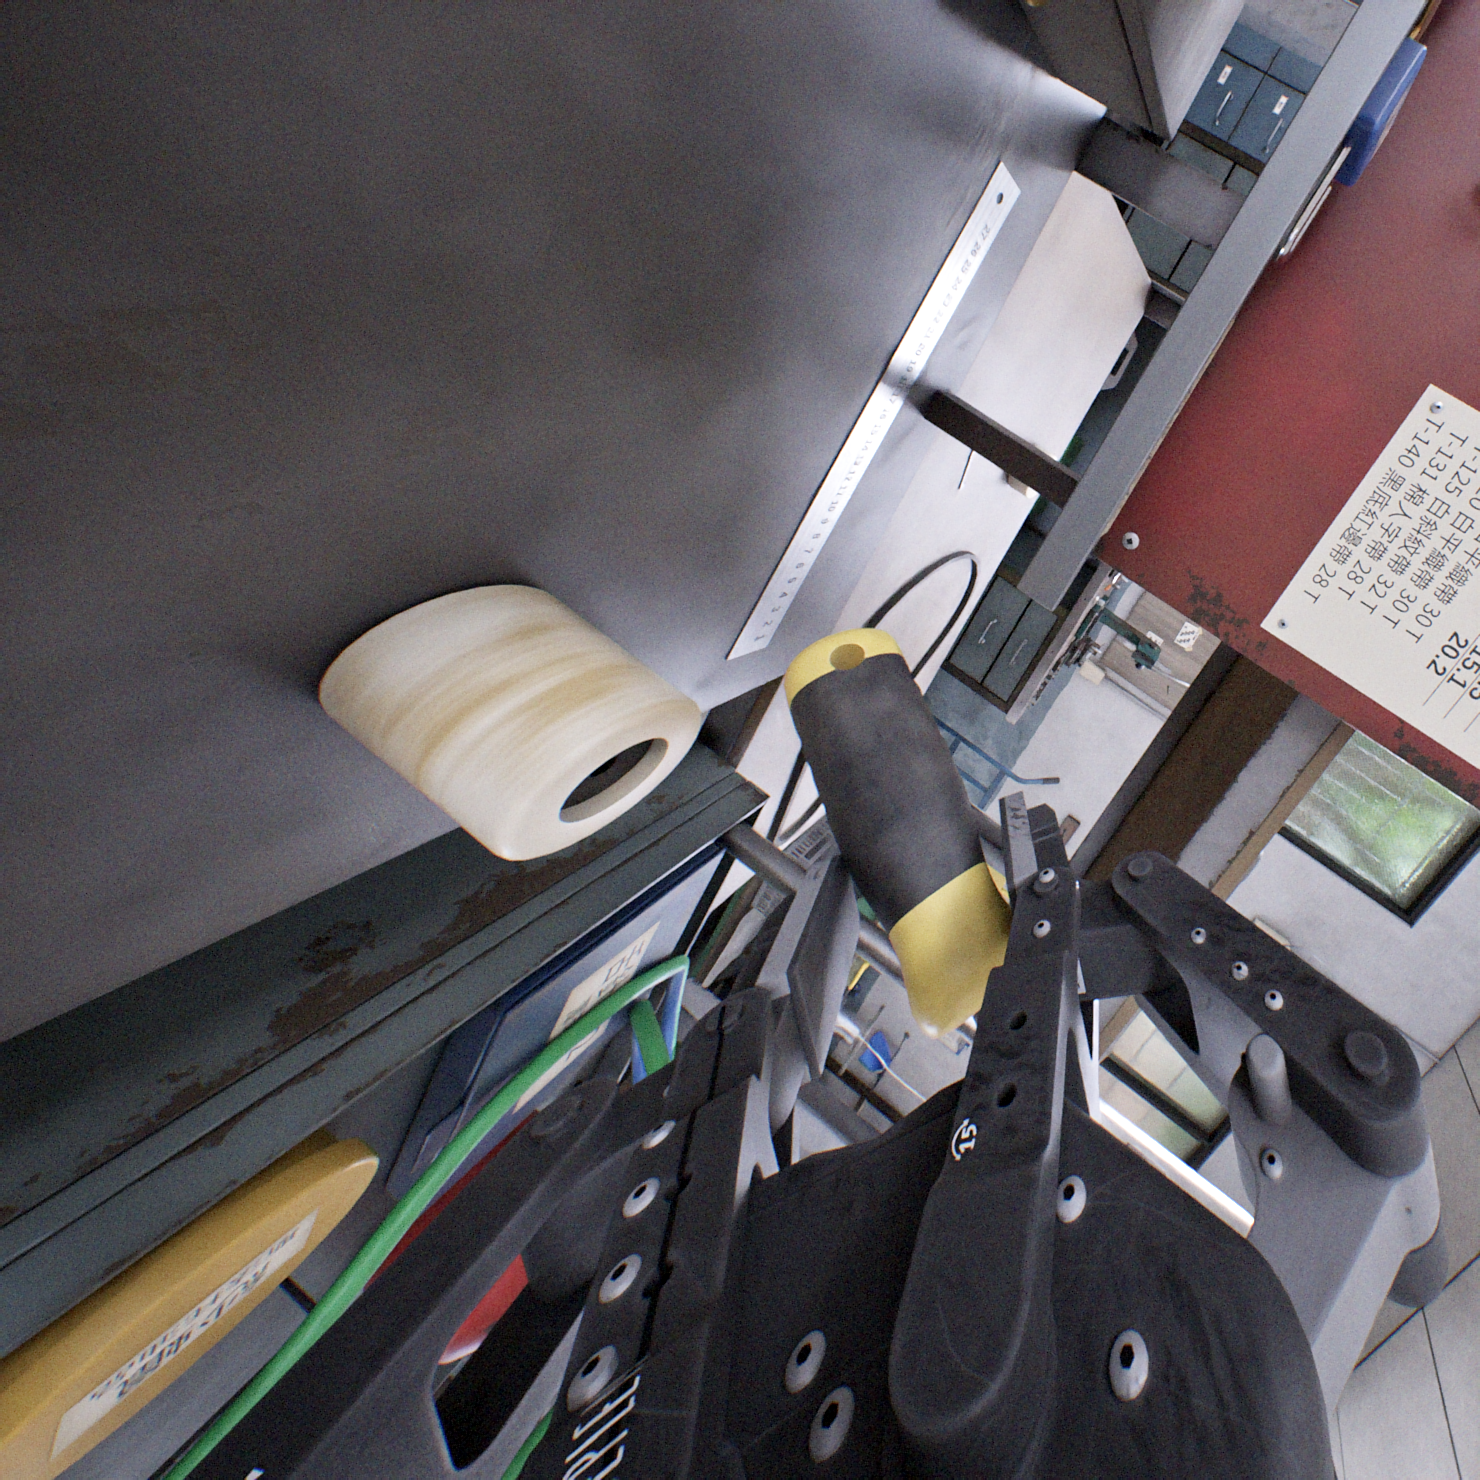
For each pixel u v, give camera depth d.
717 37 0.136
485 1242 0.062
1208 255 1.740
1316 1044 0.068
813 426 0.242
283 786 0.145
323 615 0.132
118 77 0.079
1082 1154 0.061
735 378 0.194
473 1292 0.060
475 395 0.134
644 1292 0.052
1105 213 0.421
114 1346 0.159
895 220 0.217
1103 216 0.421
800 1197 0.062
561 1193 0.069
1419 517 0.261
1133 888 0.099
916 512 0.428
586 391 0.155
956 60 0.200
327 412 0.114
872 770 0.131
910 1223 0.058
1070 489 0.304
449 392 0.129
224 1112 0.186
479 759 0.133
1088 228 0.410
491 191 0.117
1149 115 0.238
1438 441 0.256
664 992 0.416
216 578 0.114
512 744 0.135
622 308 0.151
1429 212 0.247
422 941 0.242
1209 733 0.582
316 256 0.102
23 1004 0.125
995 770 2.844
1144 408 0.188
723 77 0.141
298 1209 0.192
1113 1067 2.940
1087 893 0.106
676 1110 0.074
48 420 0.089
